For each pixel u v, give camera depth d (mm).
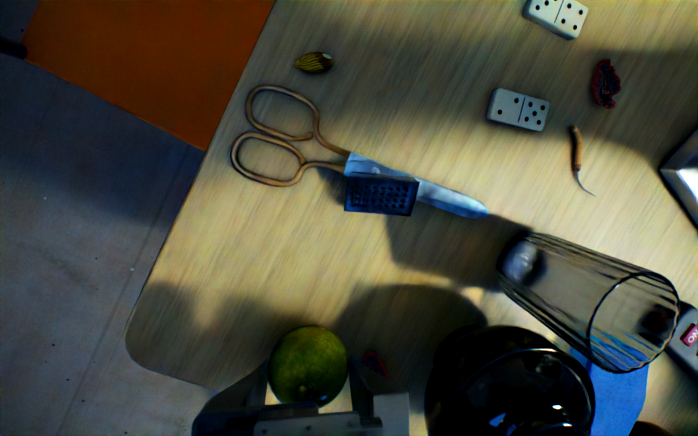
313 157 237
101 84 452
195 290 239
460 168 260
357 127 239
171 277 234
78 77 446
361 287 263
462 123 253
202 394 1033
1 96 793
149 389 998
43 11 420
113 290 925
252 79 220
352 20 225
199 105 478
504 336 226
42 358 923
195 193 226
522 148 267
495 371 210
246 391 185
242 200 233
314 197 243
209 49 467
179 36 458
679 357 320
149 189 894
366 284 264
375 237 258
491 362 210
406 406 181
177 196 910
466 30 241
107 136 851
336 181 243
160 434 1032
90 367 953
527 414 199
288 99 226
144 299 233
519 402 200
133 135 862
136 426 1012
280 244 244
